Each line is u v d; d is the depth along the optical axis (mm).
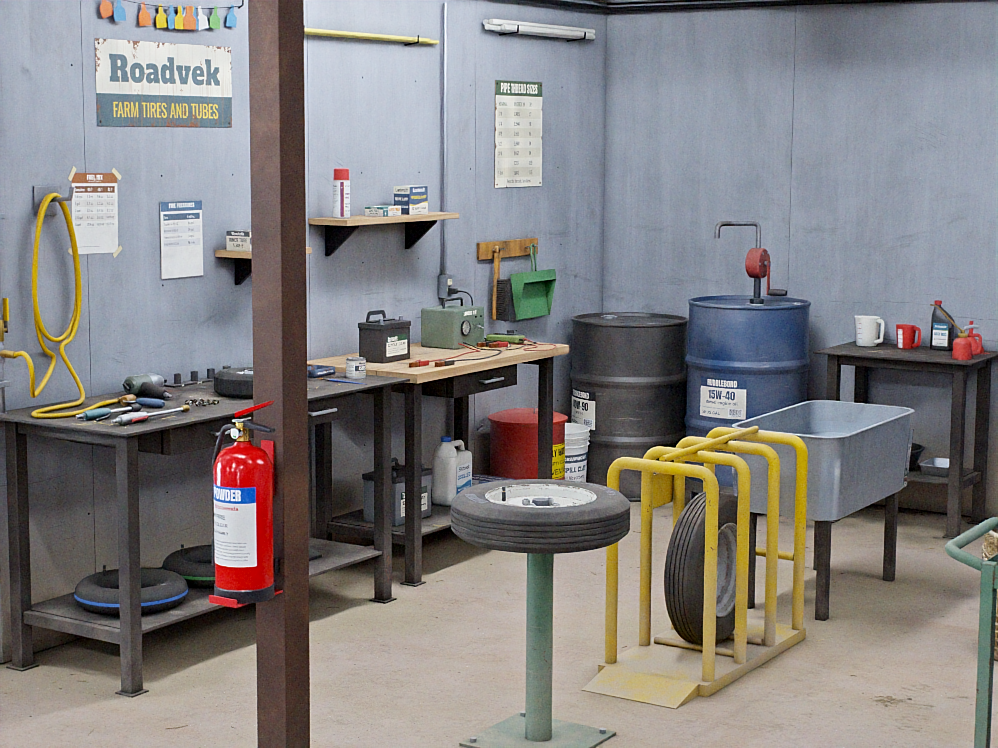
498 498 5239
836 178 8503
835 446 6439
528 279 8423
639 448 8617
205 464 6745
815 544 7304
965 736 5321
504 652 6136
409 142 7700
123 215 6278
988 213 8128
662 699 5606
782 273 8707
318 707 5540
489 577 7164
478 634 6352
